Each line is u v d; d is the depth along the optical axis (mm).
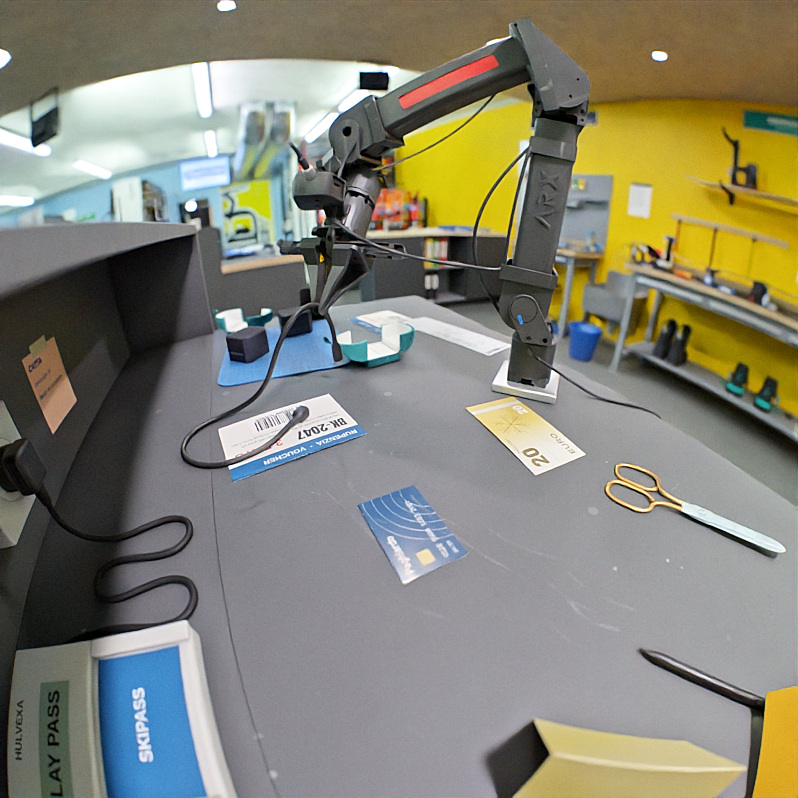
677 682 137
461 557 243
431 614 203
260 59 1582
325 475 320
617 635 176
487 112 3456
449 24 1320
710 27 679
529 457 340
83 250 100
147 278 566
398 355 537
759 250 1602
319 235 394
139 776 78
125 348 583
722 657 141
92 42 708
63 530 224
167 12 765
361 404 431
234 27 1103
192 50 1212
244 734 126
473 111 3643
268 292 1980
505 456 344
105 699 107
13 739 54
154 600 190
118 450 336
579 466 327
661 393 2265
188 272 607
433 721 143
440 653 179
